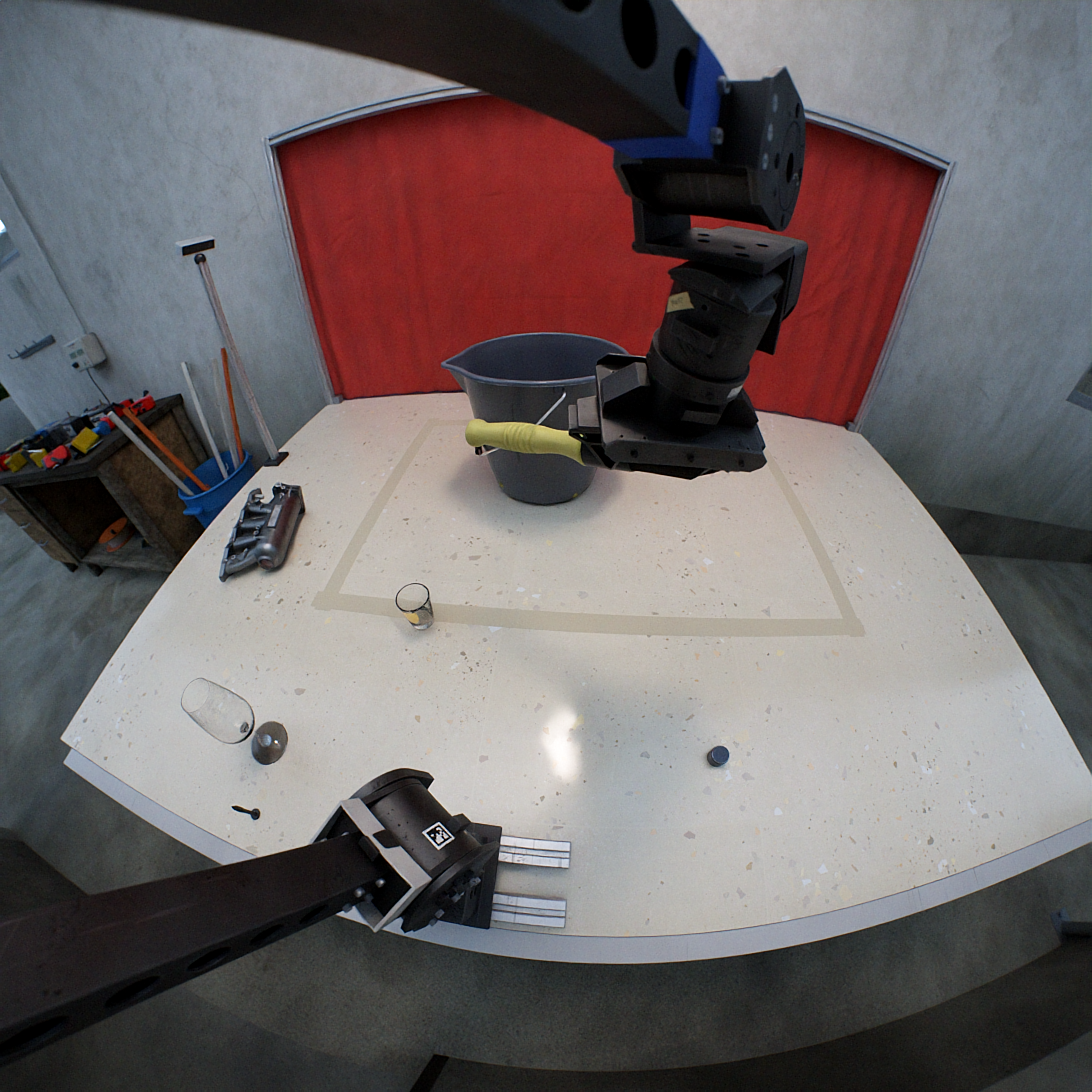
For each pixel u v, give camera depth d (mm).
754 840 343
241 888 96
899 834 311
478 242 833
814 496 800
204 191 679
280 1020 463
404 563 648
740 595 600
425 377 1136
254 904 94
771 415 1104
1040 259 602
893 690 457
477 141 632
